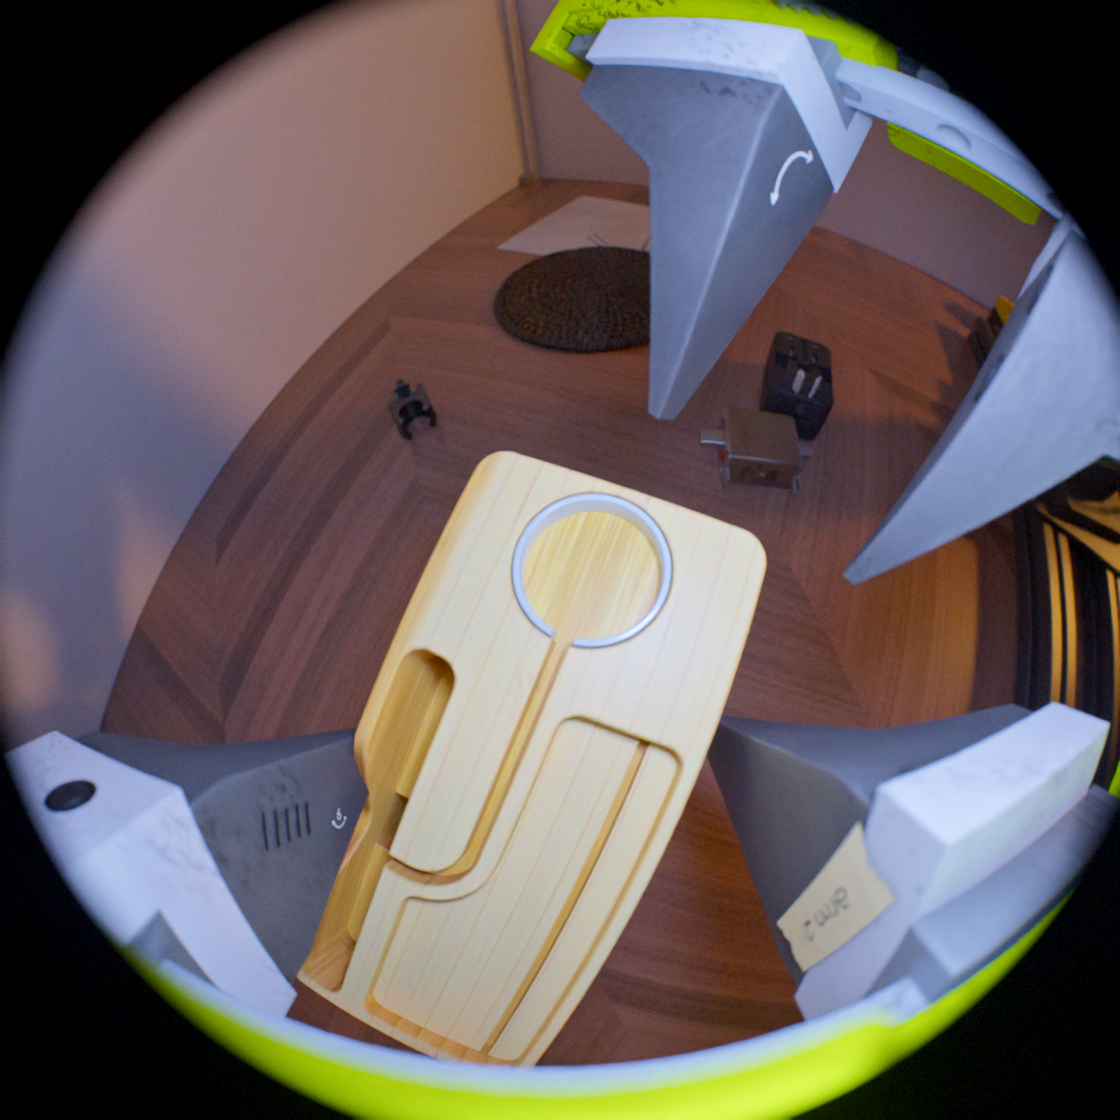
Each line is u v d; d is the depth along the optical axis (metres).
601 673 0.073
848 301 0.378
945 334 0.358
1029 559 0.221
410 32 0.217
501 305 0.381
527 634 0.076
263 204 0.243
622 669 0.073
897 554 0.051
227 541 0.301
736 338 0.348
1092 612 0.192
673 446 0.301
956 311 0.383
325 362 0.385
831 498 0.275
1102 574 0.186
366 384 0.359
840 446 0.293
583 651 0.075
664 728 0.070
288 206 0.269
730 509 0.277
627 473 0.294
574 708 0.072
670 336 0.065
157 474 0.268
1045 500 0.209
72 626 0.201
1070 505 0.189
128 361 0.200
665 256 0.058
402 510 0.296
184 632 0.269
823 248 0.435
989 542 0.248
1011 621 0.220
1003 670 0.206
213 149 0.161
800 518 0.270
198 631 0.268
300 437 0.341
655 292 0.063
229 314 0.277
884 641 0.230
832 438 0.296
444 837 0.066
